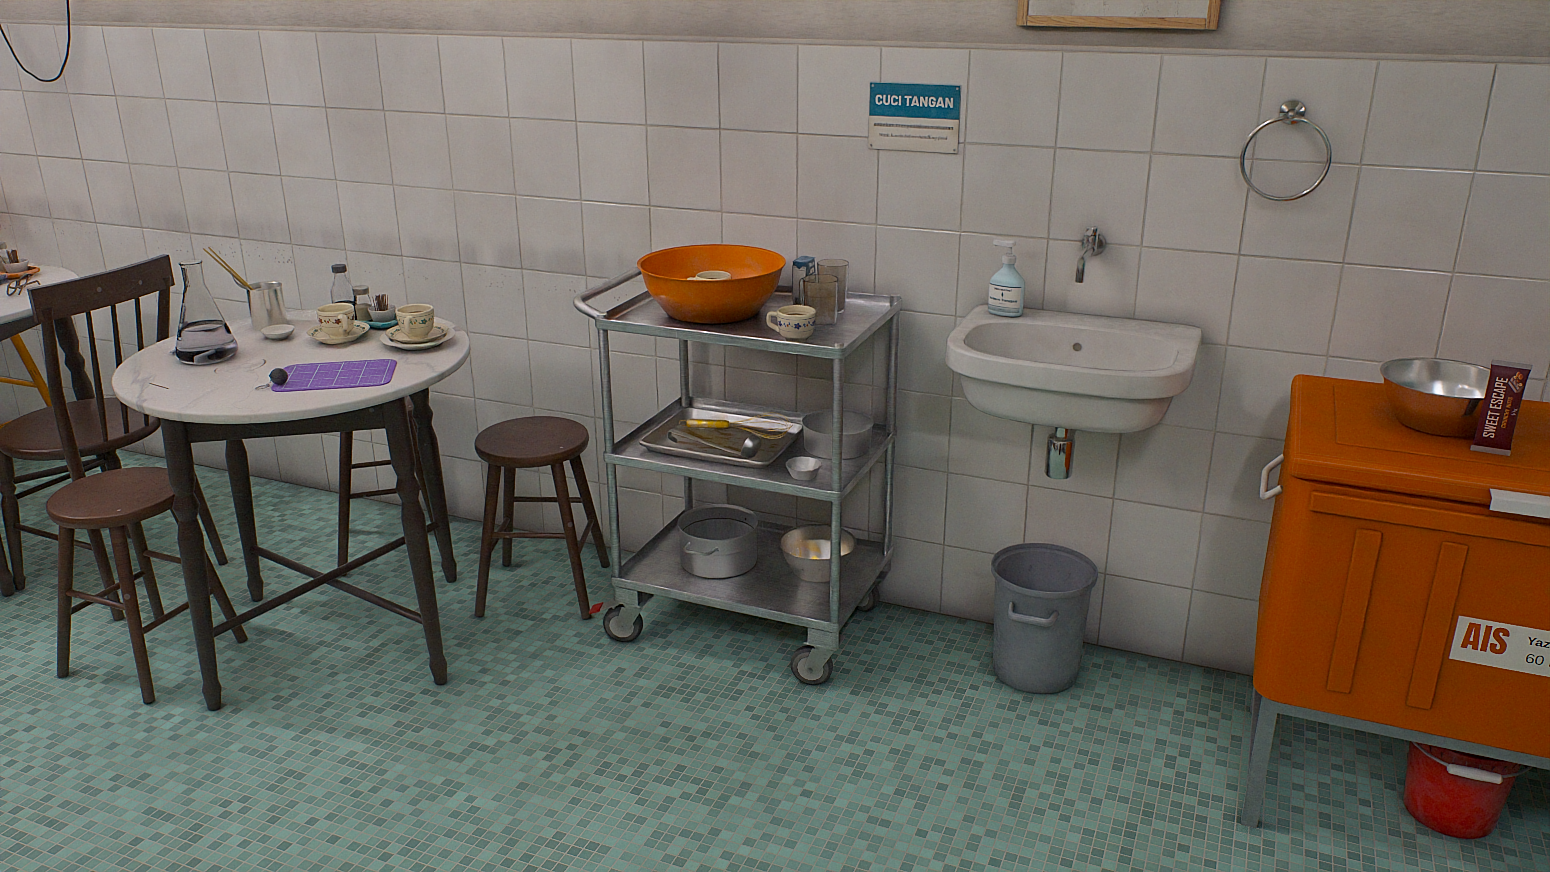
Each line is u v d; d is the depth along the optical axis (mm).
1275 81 2378
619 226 3071
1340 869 2235
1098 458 2789
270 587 3241
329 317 2762
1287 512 2112
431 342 2733
